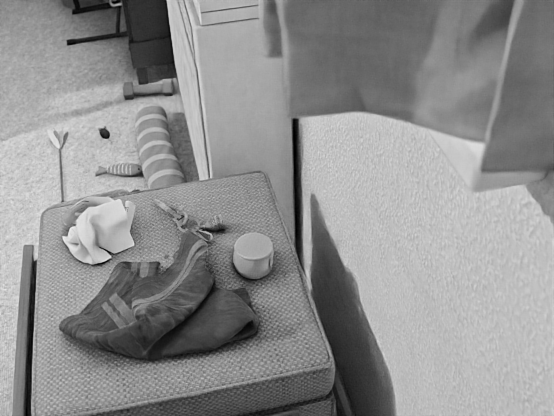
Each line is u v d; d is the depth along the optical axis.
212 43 1.028
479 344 0.568
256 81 1.092
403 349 0.794
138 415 0.798
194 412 0.819
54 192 1.741
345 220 0.971
